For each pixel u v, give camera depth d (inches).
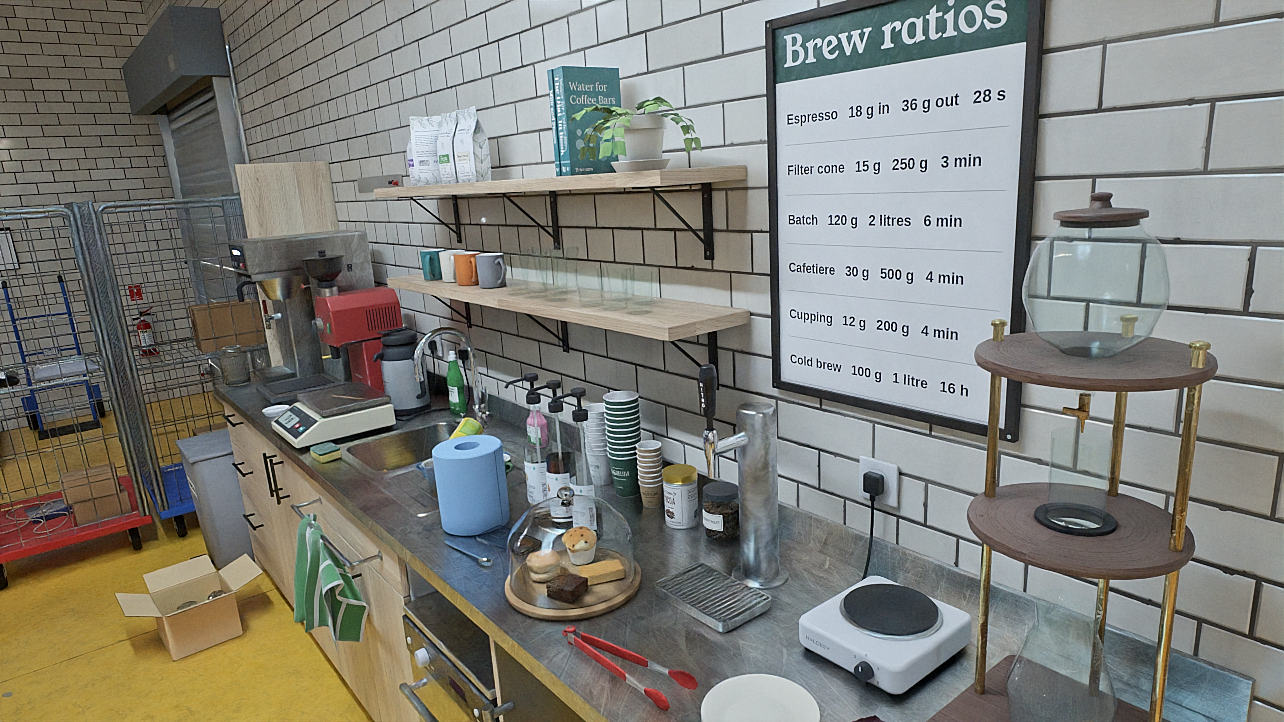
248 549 146.88
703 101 65.50
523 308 77.89
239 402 124.31
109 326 168.38
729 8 61.26
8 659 122.45
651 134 61.05
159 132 263.90
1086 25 42.02
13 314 238.78
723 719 44.63
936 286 51.65
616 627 55.97
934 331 52.44
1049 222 45.58
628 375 82.05
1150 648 45.34
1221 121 38.26
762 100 60.52
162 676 115.50
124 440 150.40
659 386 78.22
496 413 107.44
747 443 57.64
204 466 139.29
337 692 109.23
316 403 103.37
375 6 113.20
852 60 53.18
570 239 85.48
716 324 63.74
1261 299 38.44
